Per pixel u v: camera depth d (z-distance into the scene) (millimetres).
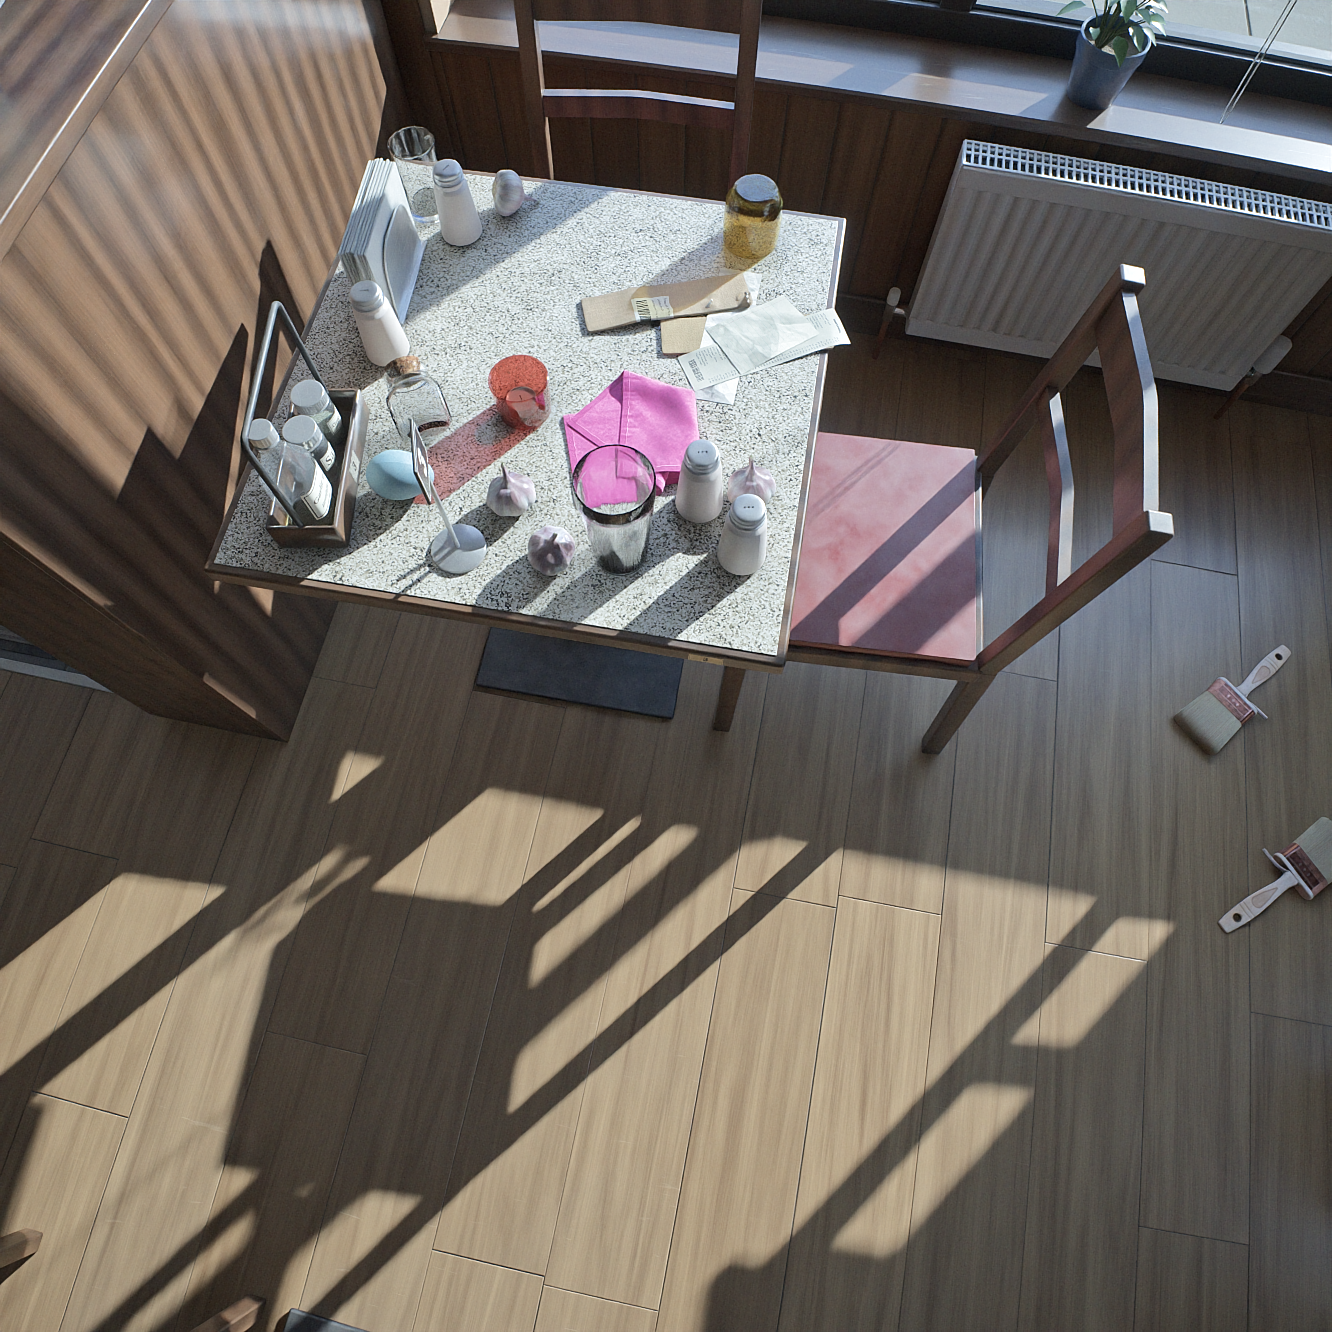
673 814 1687
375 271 1091
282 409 1128
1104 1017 1553
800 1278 1410
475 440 1109
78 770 1716
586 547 1055
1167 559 1883
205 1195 1450
